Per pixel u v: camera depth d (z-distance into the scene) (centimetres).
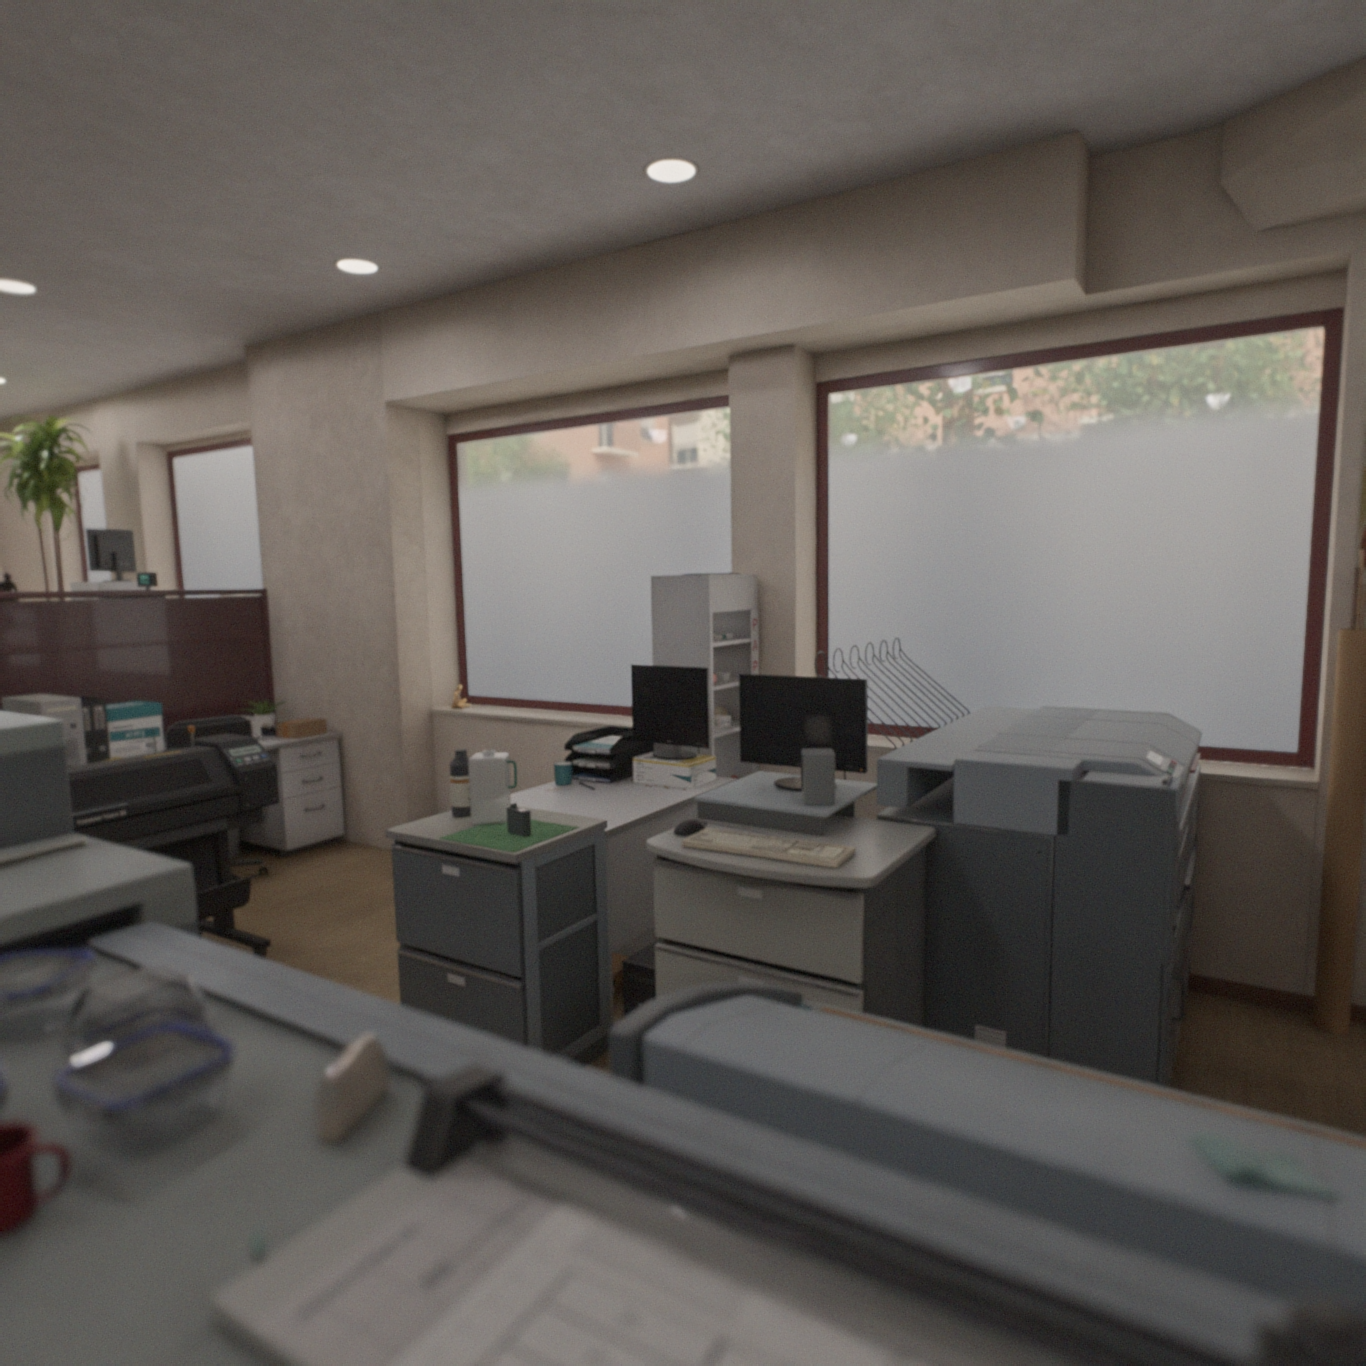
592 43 274.2
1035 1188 108.0
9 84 290.8
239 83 292.5
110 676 540.7
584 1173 96.2
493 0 253.3
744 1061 129.6
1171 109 319.0
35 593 504.1
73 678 523.8
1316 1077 301.7
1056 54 284.2
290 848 566.5
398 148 337.5
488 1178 92.2
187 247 430.8
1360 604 319.8
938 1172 114.3
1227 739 373.8
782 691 294.7
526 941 286.0
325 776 585.6
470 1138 96.6
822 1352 70.7
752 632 441.4
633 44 275.1
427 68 285.9
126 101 302.0
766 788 296.4
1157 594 381.6
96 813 349.2
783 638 446.6
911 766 276.8
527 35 269.7
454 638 597.8
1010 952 266.6
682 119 320.0
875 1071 126.3
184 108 307.0
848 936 232.3
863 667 454.2
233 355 629.4
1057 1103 121.9
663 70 289.3
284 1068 118.4
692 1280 78.2
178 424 700.2
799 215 392.8
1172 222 341.8
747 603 437.1
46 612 510.5
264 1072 117.5
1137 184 346.5
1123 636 390.2
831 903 233.8
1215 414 363.7
